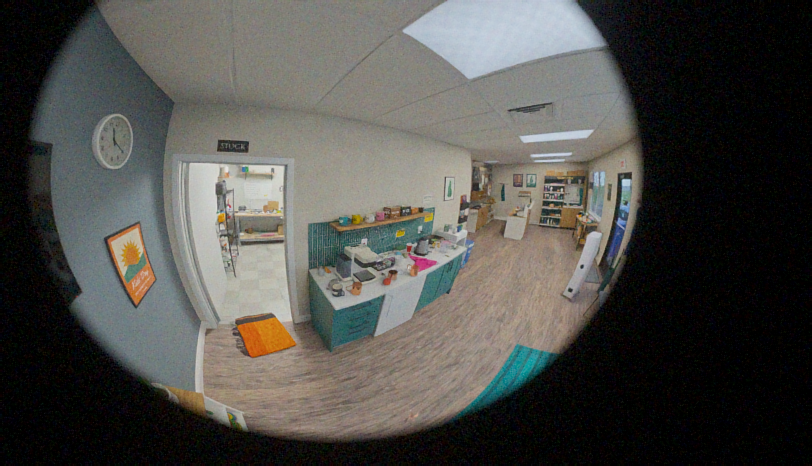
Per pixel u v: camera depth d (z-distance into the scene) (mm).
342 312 981
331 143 1599
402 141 1990
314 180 1526
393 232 1925
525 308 759
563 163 2683
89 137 235
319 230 1537
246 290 1875
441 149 2367
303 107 1383
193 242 1154
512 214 3229
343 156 1649
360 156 1729
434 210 2279
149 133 739
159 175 921
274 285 2130
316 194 1532
